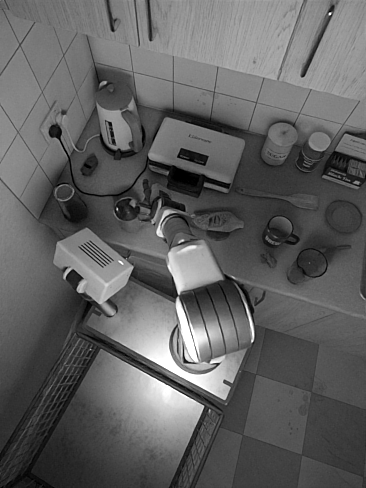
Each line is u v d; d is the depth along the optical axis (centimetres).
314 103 111.4
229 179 112.8
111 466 124.9
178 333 87.9
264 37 62.6
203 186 123.7
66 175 124.3
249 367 186.9
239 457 171.6
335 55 61.7
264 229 114.0
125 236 116.2
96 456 125.9
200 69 112.6
